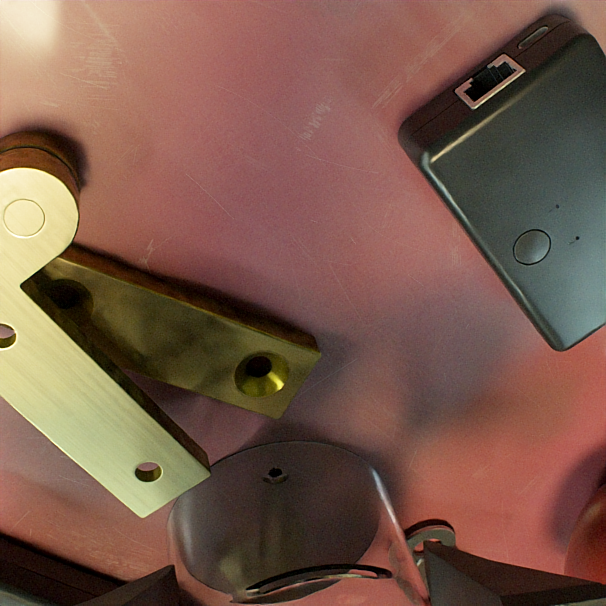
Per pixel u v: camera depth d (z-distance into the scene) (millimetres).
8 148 219
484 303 282
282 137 242
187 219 248
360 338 280
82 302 248
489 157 230
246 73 231
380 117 244
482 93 238
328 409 291
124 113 230
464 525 332
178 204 246
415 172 254
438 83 242
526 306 258
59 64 220
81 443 251
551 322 262
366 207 257
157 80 227
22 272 222
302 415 290
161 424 254
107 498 293
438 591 245
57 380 240
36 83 221
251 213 251
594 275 256
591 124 231
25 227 216
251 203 250
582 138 232
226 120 236
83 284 242
